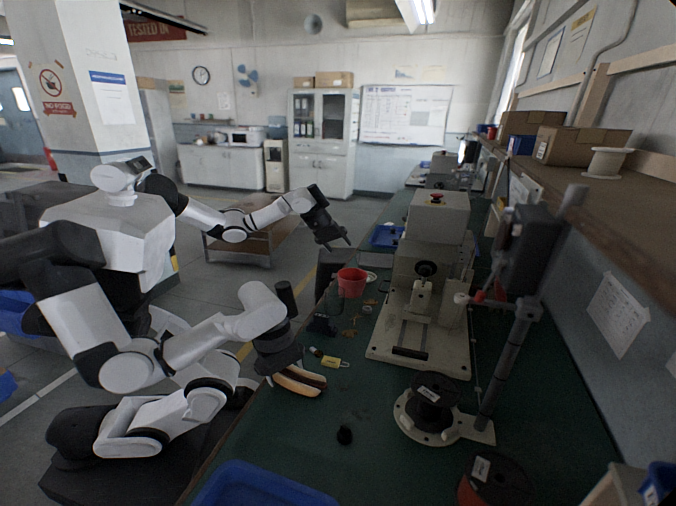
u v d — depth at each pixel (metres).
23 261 0.525
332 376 0.827
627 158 0.777
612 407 0.713
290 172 5.121
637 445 0.617
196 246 3.293
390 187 5.190
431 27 4.092
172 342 0.613
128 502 1.009
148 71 5.557
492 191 2.593
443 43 4.129
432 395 0.655
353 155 5.023
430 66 4.281
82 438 1.063
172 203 0.932
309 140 4.792
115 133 1.848
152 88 5.505
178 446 1.180
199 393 0.951
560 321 1.038
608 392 0.737
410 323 1.001
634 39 0.915
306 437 0.670
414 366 0.849
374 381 0.814
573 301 0.980
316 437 0.671
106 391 1.589
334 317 1.065
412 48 4.254
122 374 0.548
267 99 5.149
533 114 1.200
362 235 3.677
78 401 1.532
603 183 0.588
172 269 2.485
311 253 3.185
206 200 4.969
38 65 1.635
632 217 0.389
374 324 1.034
